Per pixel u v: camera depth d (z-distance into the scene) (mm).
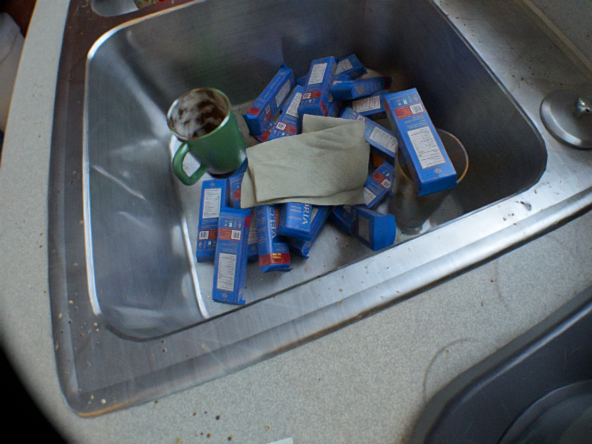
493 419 161
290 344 215
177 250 401
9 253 241
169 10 377
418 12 411
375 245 312
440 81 415
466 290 234
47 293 228
